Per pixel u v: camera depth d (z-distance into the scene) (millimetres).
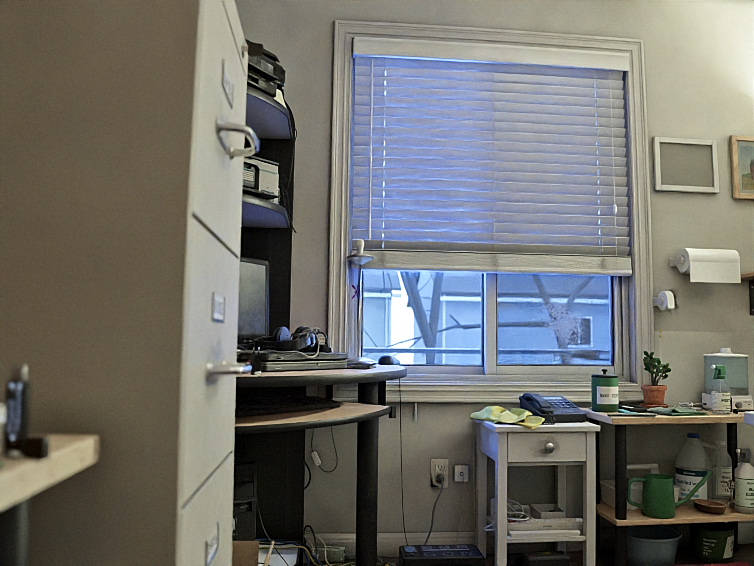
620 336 2666
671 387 2599
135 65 655
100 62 652
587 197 2648
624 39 2705
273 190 2212
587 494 2181
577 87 2707
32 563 602
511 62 2631
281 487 2296
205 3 691
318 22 2618
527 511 2397
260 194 2038
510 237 2609
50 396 618
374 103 2621
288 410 1793
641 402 2583
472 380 2581
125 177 643
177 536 616
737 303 2657
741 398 2389
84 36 653
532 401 2387
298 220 2536
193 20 664
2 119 638
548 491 2518
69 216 635
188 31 662
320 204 2549
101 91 649
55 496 609
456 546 2254
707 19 2769
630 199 2661
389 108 2613
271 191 2205
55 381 619
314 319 2505
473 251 2607
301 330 1914
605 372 2404
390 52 2591
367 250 2553
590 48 2698
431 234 2582
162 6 663
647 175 2656
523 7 2699
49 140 640
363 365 2063
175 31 661
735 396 2391
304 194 2547
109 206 639
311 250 2529
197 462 708
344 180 2557
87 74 650
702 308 2641
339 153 2563
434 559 2133
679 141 2678
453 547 2242
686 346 2620
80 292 629
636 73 2703
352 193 2612
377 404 2221
